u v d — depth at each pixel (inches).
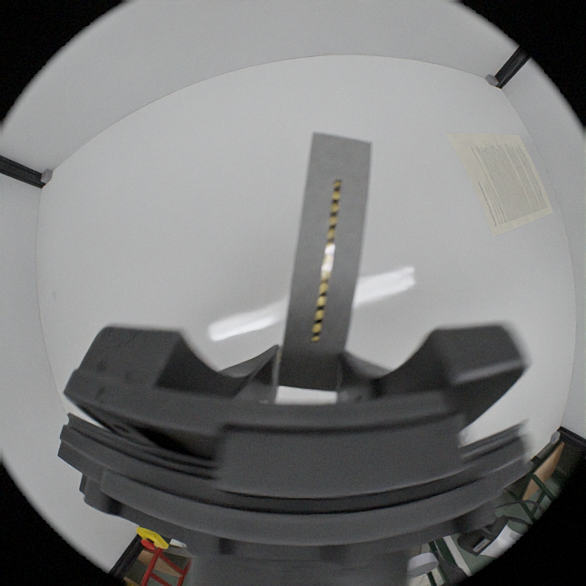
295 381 4.71
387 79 13.34
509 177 12.92
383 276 13.46
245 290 13.78
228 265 13.82
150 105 14.14
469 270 13.21
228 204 13.82
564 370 12.52
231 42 10.61
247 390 2.84
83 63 5.99
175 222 13.96
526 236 12.90
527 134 12.64
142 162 14.11
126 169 14.17
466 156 13.12
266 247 13.73
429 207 13.32
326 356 4.64
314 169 4.30
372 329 13.49
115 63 8.02
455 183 13.21
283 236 13.69
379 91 13.39
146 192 14.07
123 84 10.56
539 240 12.81
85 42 4.19
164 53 9.48
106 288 14.21
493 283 13.11
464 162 13.14
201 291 13.89
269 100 13.72
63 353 14.49
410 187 13.37
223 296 13.83
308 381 4.70
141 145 14.13
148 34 6.94
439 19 6.81
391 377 2.04
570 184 9.76
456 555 22.70
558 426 12.37
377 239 13.47
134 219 14.10
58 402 14.14
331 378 4.69
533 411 12.76
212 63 12.33
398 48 11.97
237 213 13.80
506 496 32.57
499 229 13.05
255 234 13.75
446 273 13.29
